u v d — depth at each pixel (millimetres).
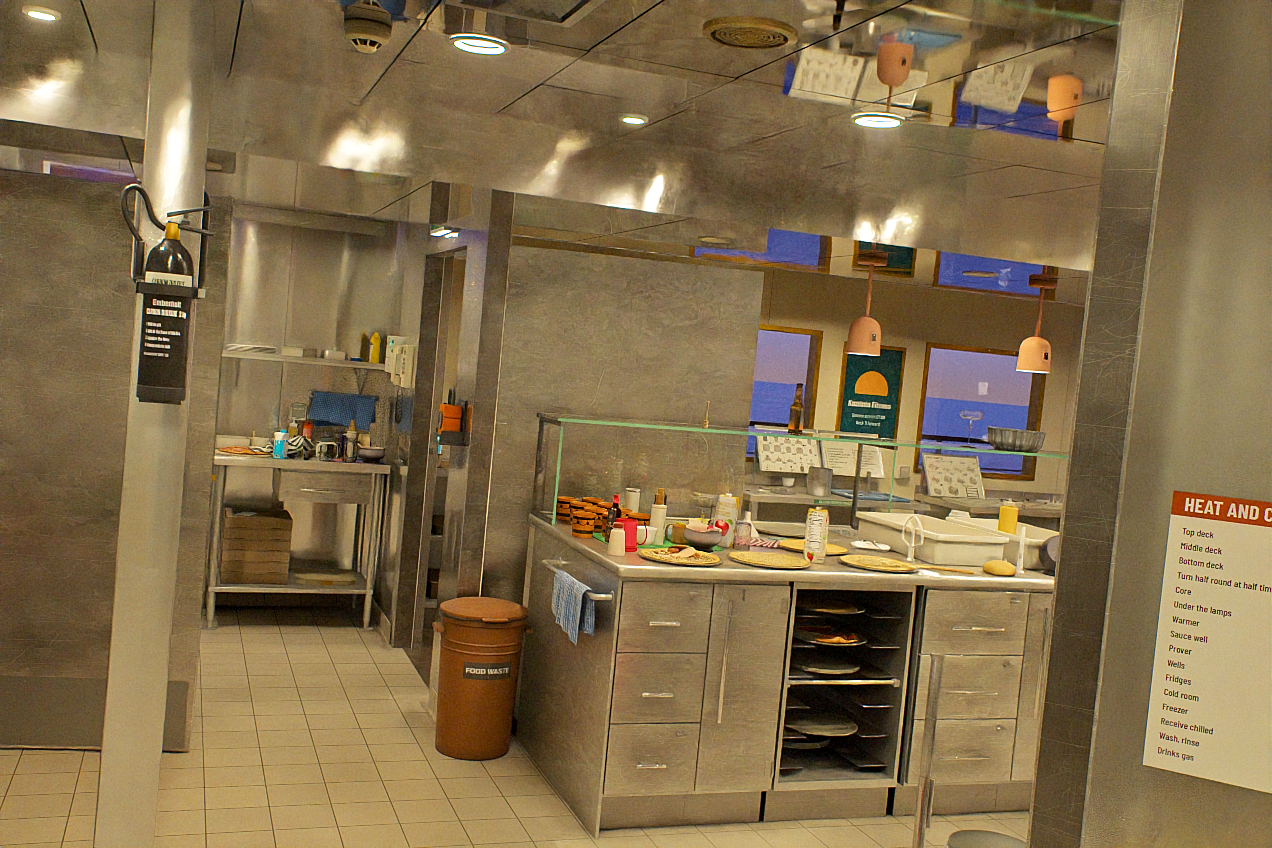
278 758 4578
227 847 3773
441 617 4789
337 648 6231
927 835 4413
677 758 4169
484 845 3954
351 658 6064
